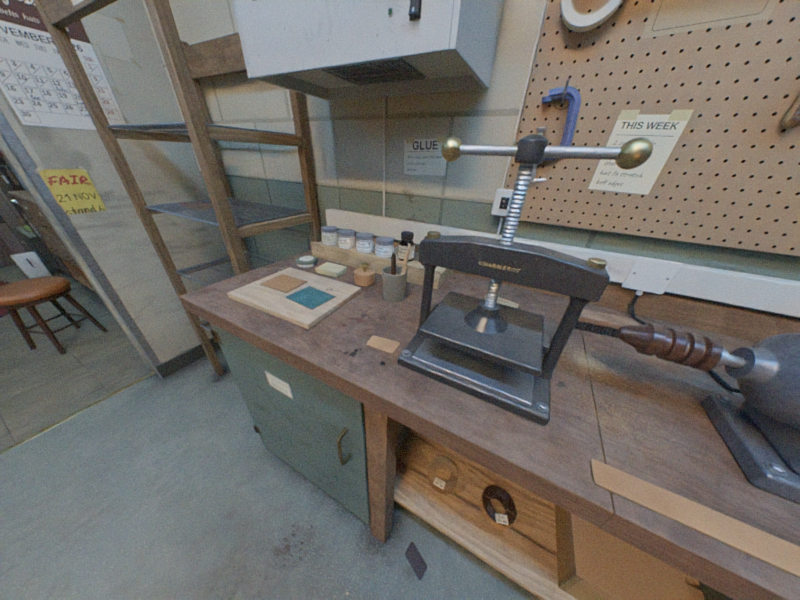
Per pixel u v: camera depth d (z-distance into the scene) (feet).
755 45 1.421
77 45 3.149
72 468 3.551
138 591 2.591
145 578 2.671
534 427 1.257
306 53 1.773
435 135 2.478
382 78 2.354
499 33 1.952
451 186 2.613
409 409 1.320
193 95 2.063
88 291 7.858
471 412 1.318
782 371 0.970
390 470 2.199
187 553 2.848
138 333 4.467
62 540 2.903
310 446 2.652
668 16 1.513
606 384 1.524
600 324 1.942
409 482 2.838
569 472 1.079
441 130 2.434
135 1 3.454
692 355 1.088
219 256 5.313
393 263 2.084
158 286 4.540
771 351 1.021
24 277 8.504
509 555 2.341
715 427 1.296
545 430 1.245
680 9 1.484
